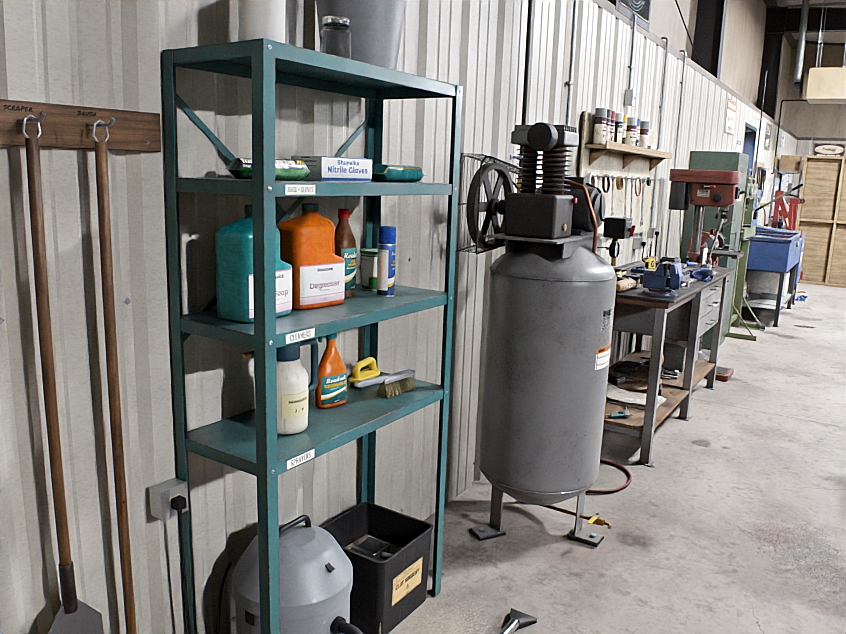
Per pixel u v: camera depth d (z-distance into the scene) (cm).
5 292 143.4
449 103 273.8
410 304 208.0
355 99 226.1
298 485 232.6
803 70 1345.5
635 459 377.6
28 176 135.4
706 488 343.8
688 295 388.8
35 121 133.1
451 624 232.4
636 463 372.2
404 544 248.0
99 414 164.1
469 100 286.2
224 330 166.4
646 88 485.6
